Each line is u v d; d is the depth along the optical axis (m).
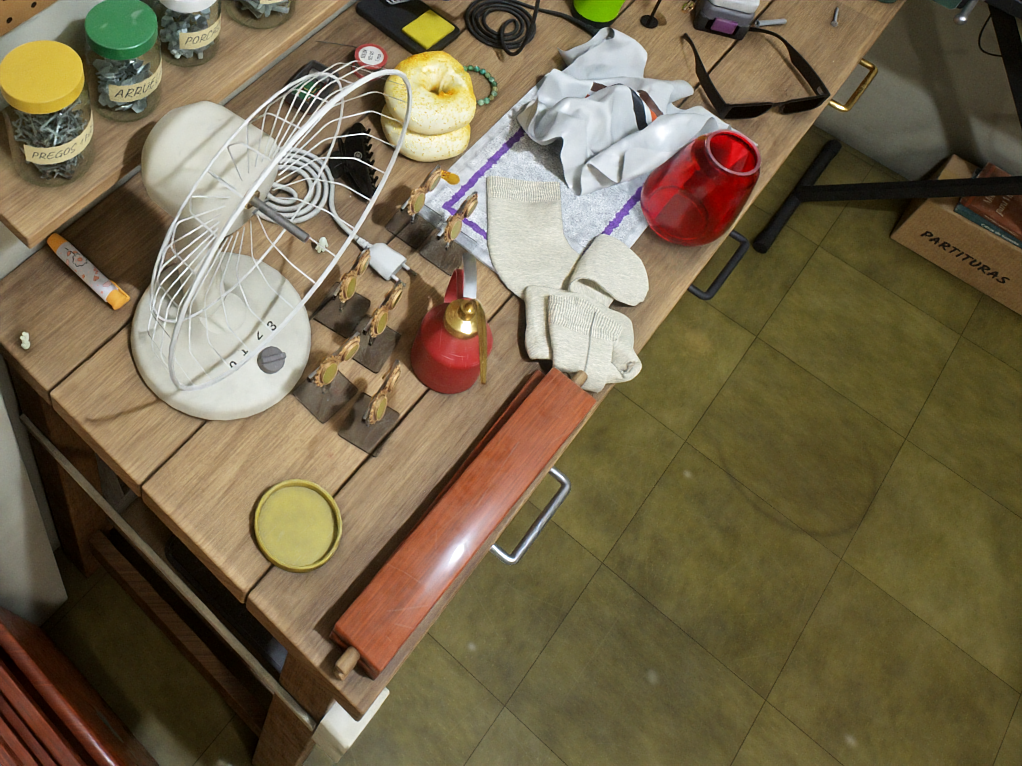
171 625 1.543
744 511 1.852
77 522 1.526
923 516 1.858
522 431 0.974
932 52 2.147
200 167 0.820
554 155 1.236
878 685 1.679
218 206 0.821
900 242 2.229
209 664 1.511
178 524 0.951
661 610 1.740
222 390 1.009
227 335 1.021
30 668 1.298
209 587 1.539
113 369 1.046
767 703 1.657
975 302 2.146
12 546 1.378
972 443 1.949
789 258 2.199
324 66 1.289
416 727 1.617
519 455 0.959
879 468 1.912
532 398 0.996
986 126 2.153
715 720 1.639
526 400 0.994
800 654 1.705
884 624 1.739
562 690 1.658
